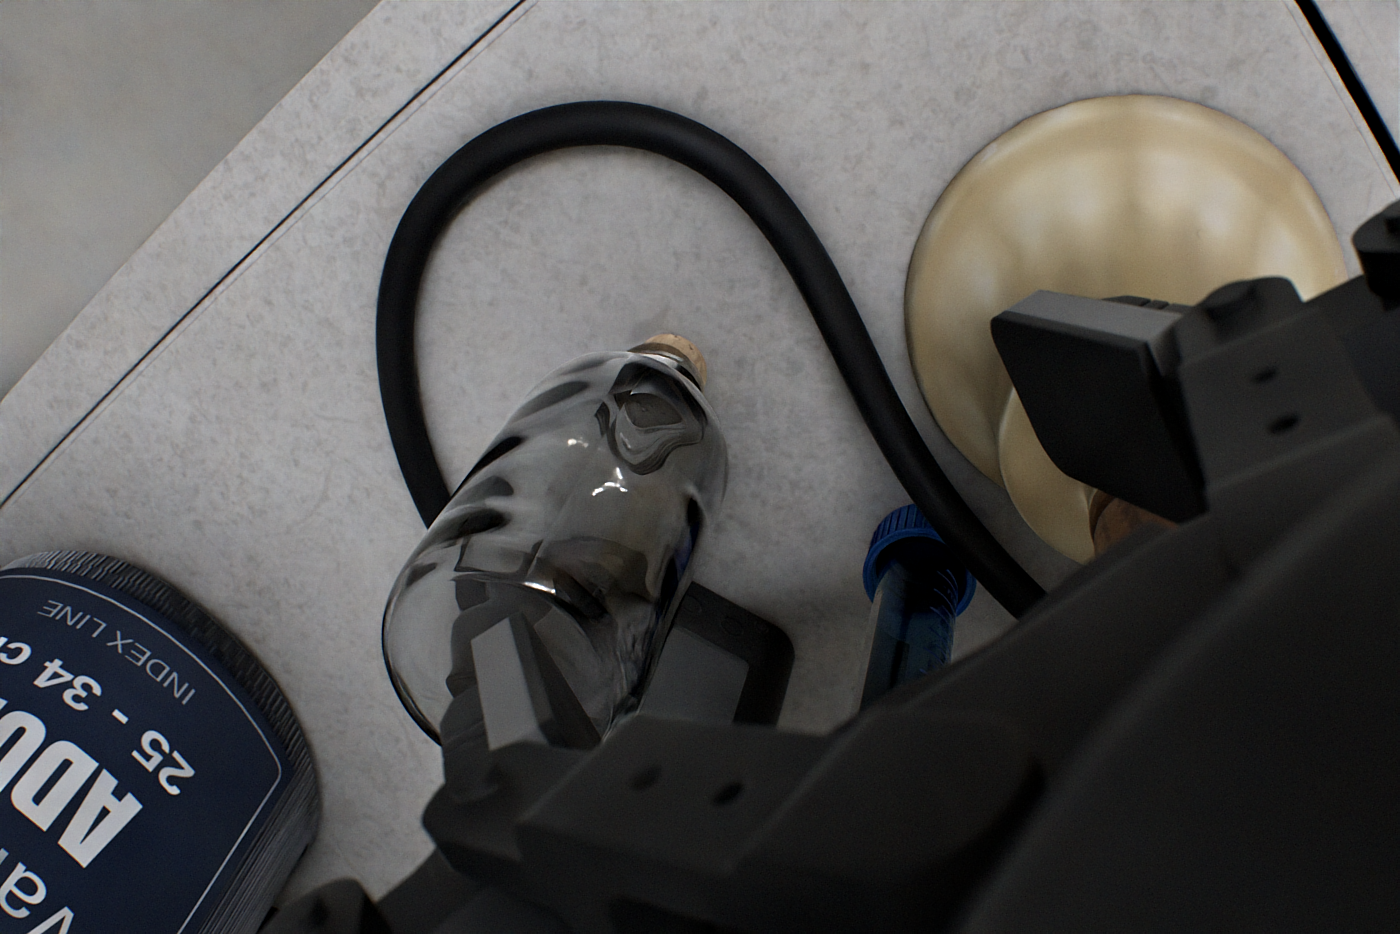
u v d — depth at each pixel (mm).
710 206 260
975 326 236
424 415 295
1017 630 99
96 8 664
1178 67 229
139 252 291
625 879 88
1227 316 124
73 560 327
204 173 678
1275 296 122
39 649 294
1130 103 230
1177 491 140
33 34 617
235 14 763
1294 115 228
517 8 250
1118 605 92
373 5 896
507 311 279
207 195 281
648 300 271
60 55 627
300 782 343
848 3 237
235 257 286
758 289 265
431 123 263
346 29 854
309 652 335
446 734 146
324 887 114
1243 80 228
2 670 285
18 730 273
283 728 335
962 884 64
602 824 89
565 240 269
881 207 253
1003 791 66
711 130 249
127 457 319
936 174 248
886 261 257
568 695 155
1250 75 227
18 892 249
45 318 550
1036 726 85
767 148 252
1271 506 76
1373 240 122
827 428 276
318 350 293
